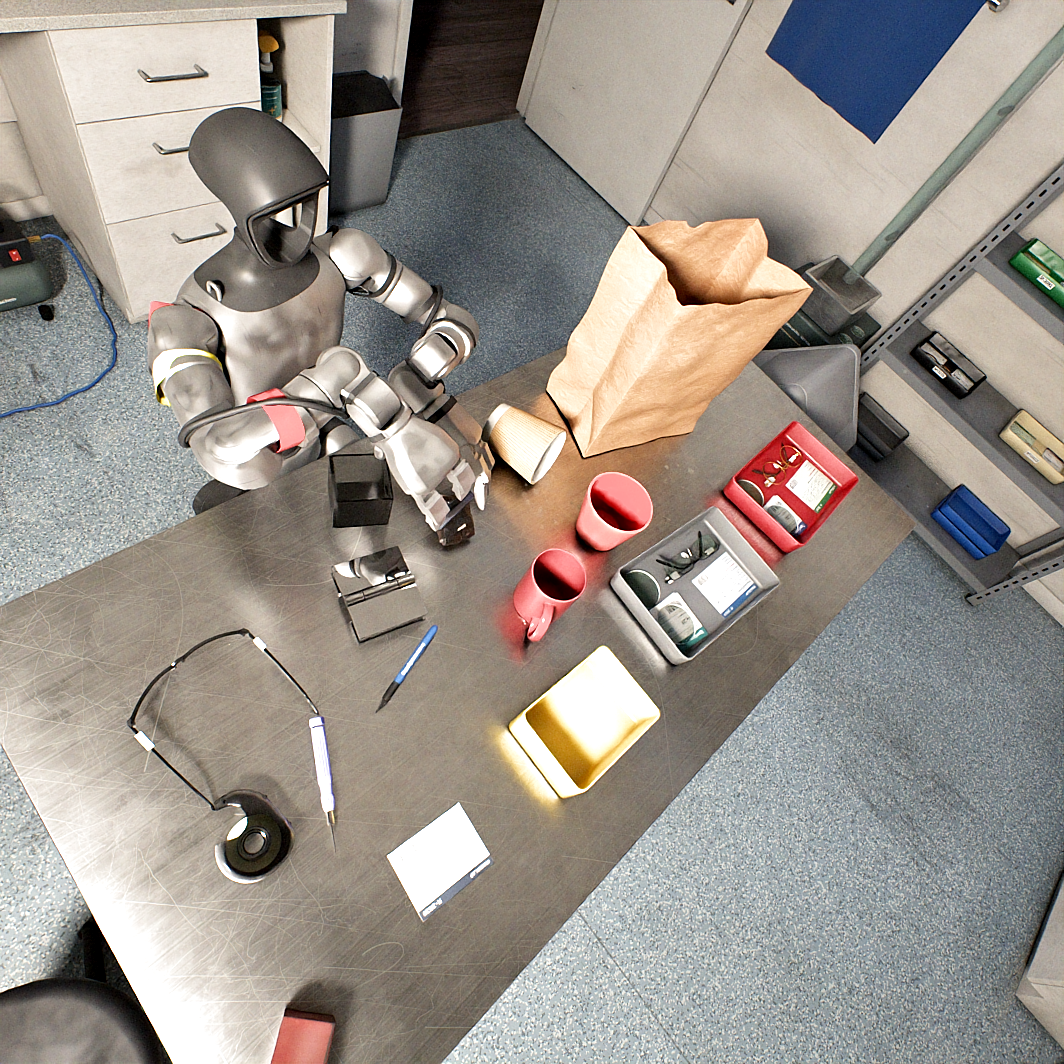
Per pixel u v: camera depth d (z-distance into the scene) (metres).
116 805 0.689
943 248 2.323
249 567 0.856
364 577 0.865
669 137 2.756
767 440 1.285
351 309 2.326
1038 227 2.105
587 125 3.015
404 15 2.396
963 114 2.111
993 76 2.017
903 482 2.611
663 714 0.929
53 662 0.736
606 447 1.126
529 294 2.651
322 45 1.708
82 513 1.700
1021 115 2.011
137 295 1.880
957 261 2.310
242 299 0.780
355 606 0.842
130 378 1.933
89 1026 0.842
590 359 1.045
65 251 2.085
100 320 1.999
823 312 2.403
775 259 2.789
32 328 1.918
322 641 0.837
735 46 2.515
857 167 2.402
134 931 0.643
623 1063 1.462
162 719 0.741
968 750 2.176
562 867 0.790
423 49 3.343
